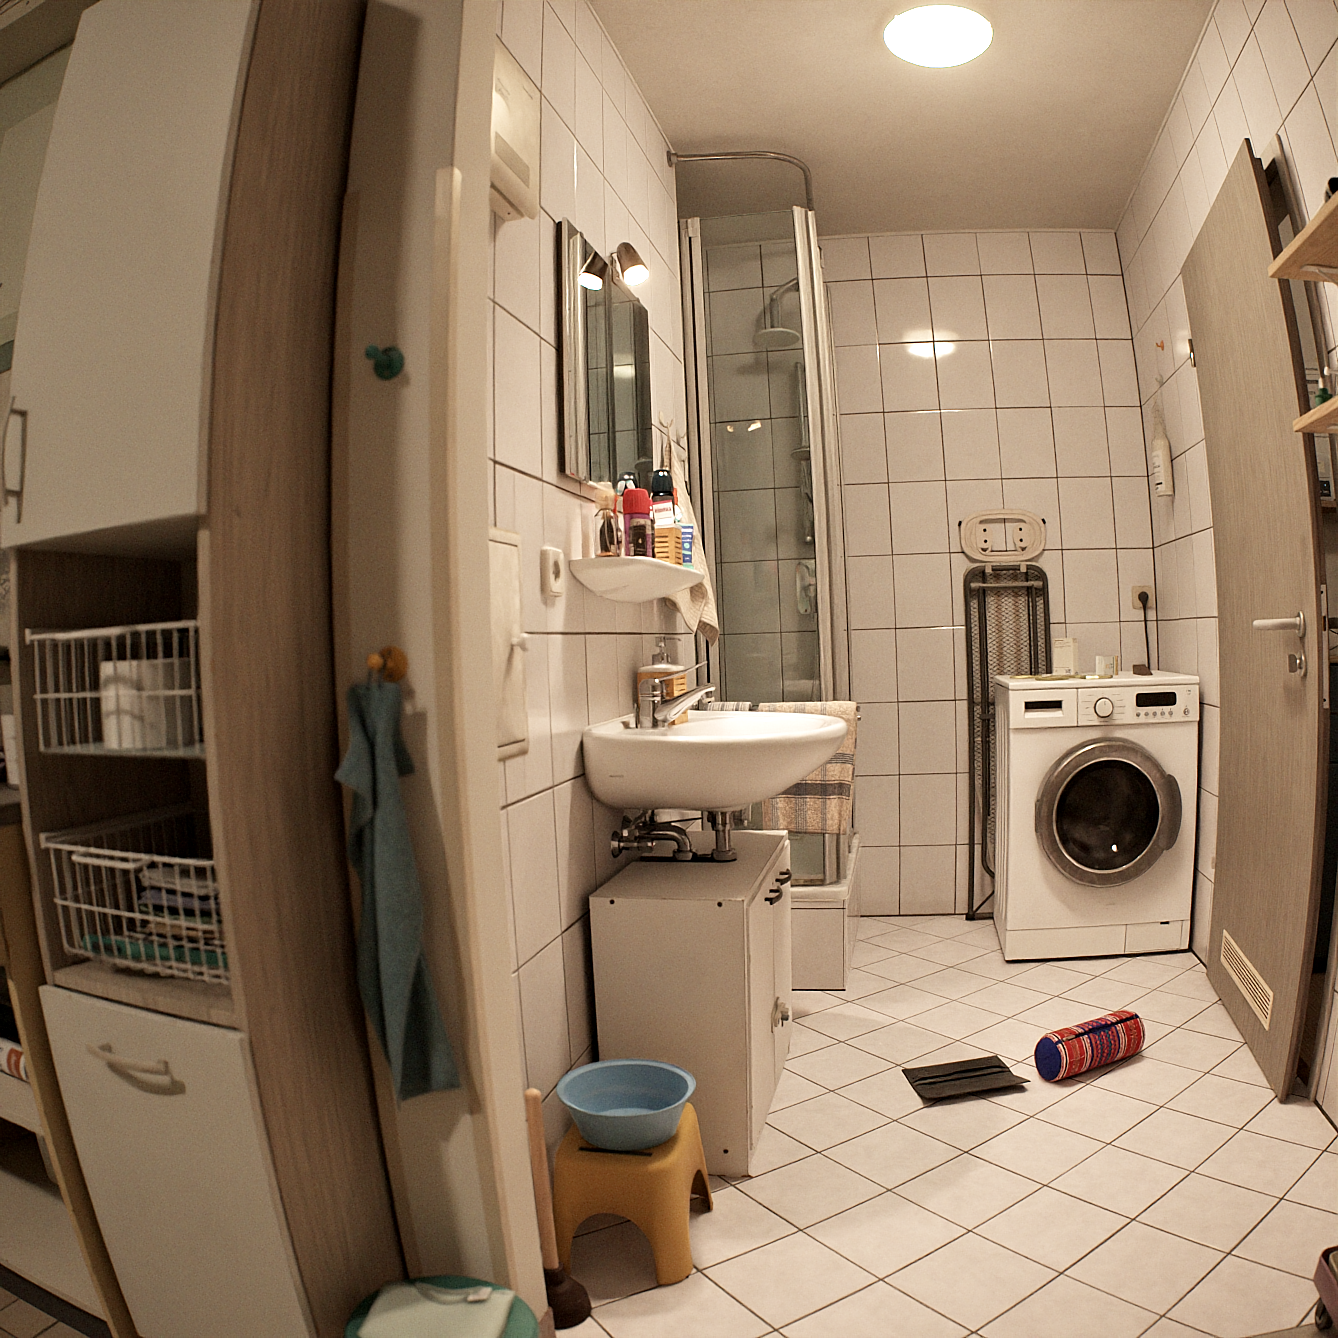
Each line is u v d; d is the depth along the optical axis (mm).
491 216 1426
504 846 1447
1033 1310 1171
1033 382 3276
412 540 1073
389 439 1077
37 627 1005
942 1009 2505
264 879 964
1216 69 1785
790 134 2617
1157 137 2393
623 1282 1361
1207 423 2356
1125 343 3186
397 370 1068
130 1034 931
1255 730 2064
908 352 3377
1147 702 2676
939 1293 1260
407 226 1066
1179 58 1946
